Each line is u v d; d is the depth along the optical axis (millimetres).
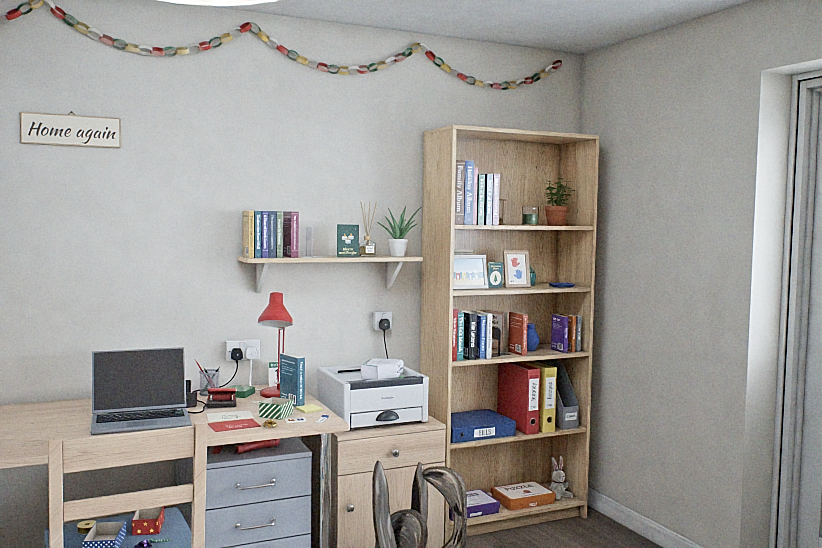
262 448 2806
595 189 3651
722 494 3134
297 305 3398
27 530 3000
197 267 3204
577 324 3697
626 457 3672
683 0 2965
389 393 3100
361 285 3520
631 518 3624
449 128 3337
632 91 3596
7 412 2805
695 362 3259
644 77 3520
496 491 3733
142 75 3061
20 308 2935
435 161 3468
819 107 2975
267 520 2724
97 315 3053
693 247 3260
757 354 3027
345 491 2998
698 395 3246
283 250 3316
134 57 3044
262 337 3342
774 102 2970
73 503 2068
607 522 3716
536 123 3858
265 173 3297
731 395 3084
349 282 3494
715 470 3166
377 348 3576
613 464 3761
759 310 3014
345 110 3429
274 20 3268
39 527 3017
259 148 3279
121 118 3040
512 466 3912
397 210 3570
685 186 3297
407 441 3097
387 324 3525
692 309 3270
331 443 3043
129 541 2354
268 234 3163
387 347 3597
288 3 3091
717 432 3154
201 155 3179
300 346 3417
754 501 3078
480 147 3704
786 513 3076
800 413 3052
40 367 2979
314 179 3391
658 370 3464
